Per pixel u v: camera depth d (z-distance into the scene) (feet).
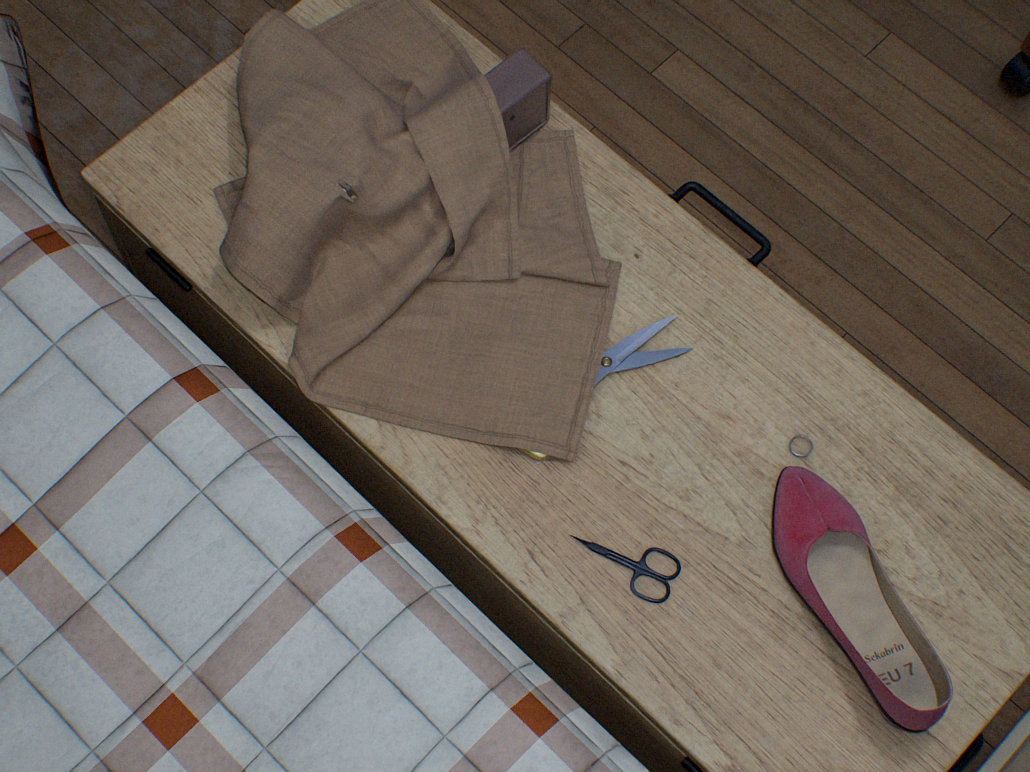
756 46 6.932
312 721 3.736
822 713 4.194
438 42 5.074
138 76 6.828
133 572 3.893
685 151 6.703
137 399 4.043
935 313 6.392
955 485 4.469
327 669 3.770
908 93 6.837
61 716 3.763
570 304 4.687
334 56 4.728
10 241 4.232
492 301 4.683
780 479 4.414
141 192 4.838
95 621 3.854
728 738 4.163
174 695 3.780
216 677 3.790
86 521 3.946
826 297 6.417
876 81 6.861
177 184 4.852
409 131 4.618
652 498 4.442
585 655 4.272
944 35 6.968
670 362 4.619
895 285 6.443
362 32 5.089
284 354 4.615
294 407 4.895
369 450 4.515
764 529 4.407
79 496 3.969
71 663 3.815
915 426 4.543
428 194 4.655
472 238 4.699
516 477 4.463
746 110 6.791
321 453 5.087
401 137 4.619
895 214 6.583
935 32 6.974
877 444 4.518
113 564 3.903
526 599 4.336
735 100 6.812
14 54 4.928
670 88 6.833
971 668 4.249
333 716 3.734
